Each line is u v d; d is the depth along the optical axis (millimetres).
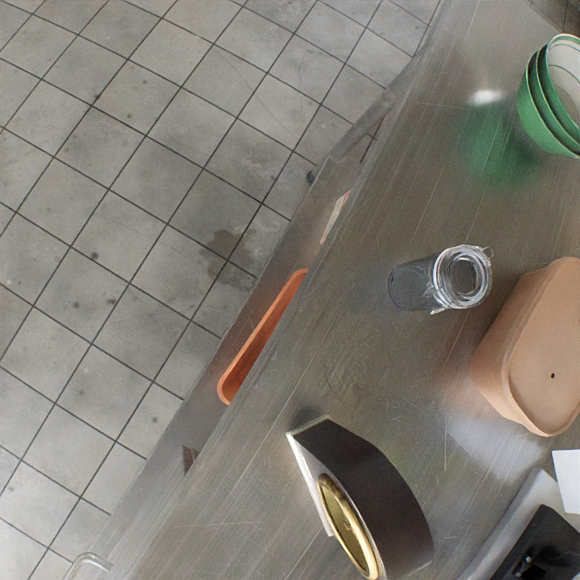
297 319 390
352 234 402
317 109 1296
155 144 1257
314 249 1037
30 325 1180
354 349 390
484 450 384
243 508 368
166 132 1263
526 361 333
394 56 1339
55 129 1250
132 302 1201
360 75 1321
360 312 394
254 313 1012
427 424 384
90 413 1160
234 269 1225
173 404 1174
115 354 1182
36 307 1187
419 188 412
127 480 1143
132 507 946
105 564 443
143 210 1232
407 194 410
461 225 410
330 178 1060
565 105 393
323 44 1328
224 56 1303
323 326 391
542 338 336
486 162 420
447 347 394
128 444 1155
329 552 366
